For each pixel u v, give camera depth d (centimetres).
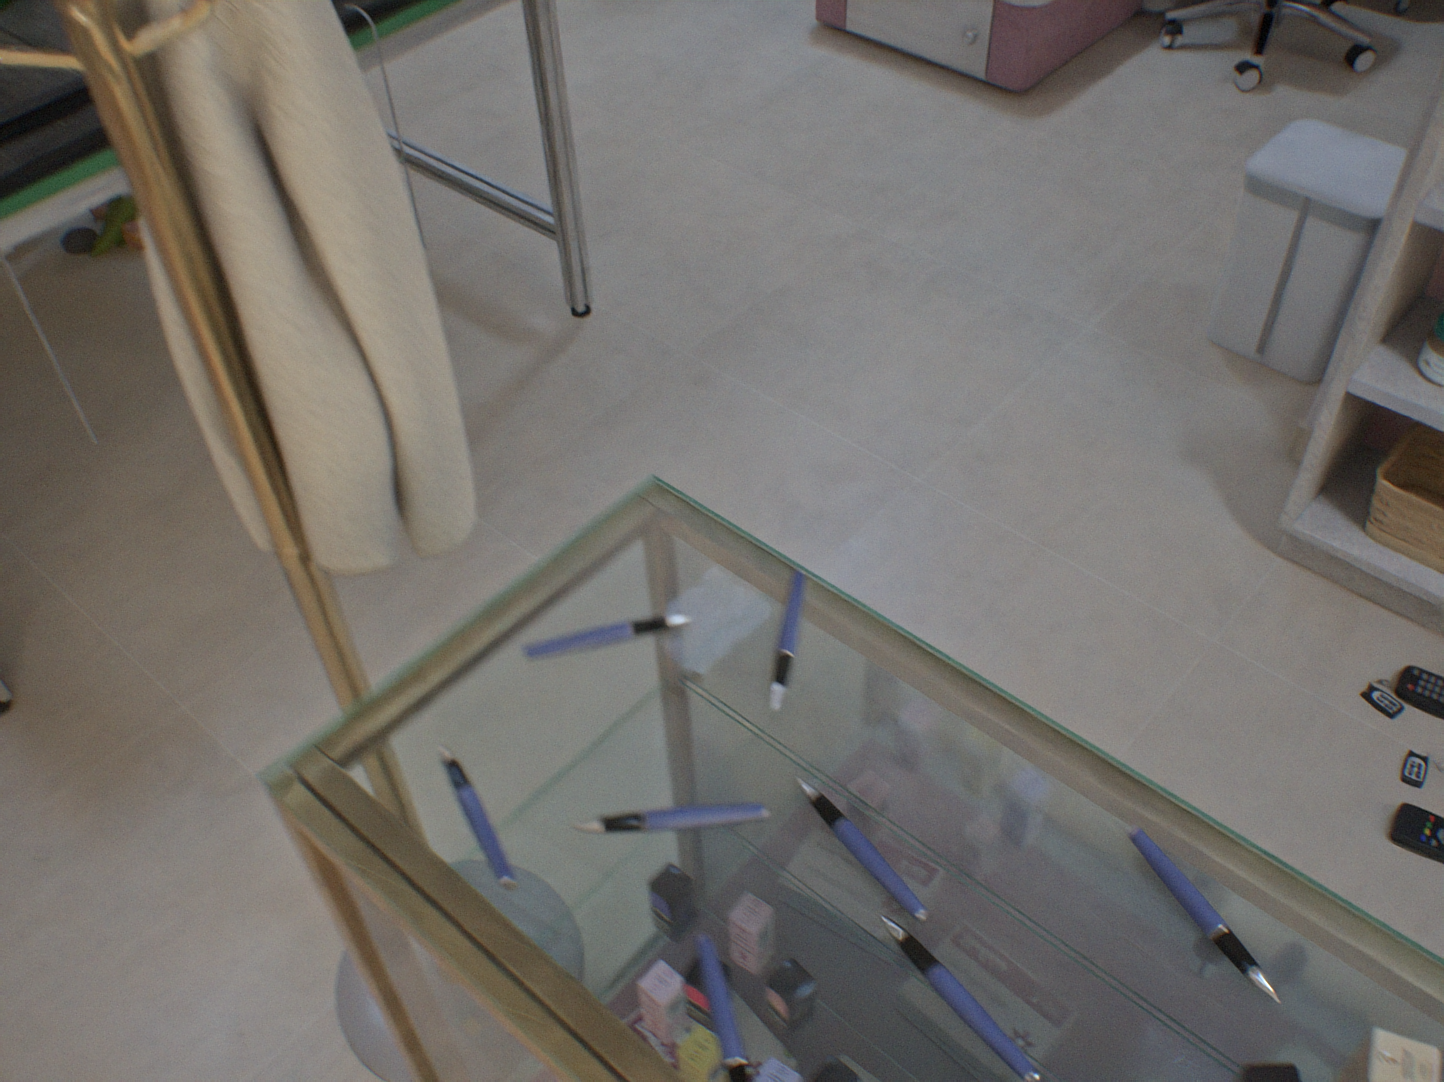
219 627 230.3
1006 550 236.2
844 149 331.4
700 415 264.1
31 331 291.1
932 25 349.0
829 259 299.2
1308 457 214.4
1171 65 354.9
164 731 215.4
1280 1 348.3
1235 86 346.1
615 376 273.4
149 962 187.7
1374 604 224.7
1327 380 236.4
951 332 279.5
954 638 222.9
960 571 233.2
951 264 296.3
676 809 84.0
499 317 288.7
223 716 217.0
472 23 386.6
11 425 269.5
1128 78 350.9
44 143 183.3
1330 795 199.6
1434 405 196.0
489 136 341.9
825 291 291.0
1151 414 259.7
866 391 267.4
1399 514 213.9
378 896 83.3
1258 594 227.2
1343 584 227.8
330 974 185.5
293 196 100.6
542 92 251.3
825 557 236.6
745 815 83.7
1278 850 193.6
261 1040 179.3
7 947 190.1
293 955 187.7
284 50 93.8
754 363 274.8
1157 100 342.5
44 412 271.9
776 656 92.7
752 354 276.8
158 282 105.6
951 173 322.1
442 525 128.3
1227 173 317.8
